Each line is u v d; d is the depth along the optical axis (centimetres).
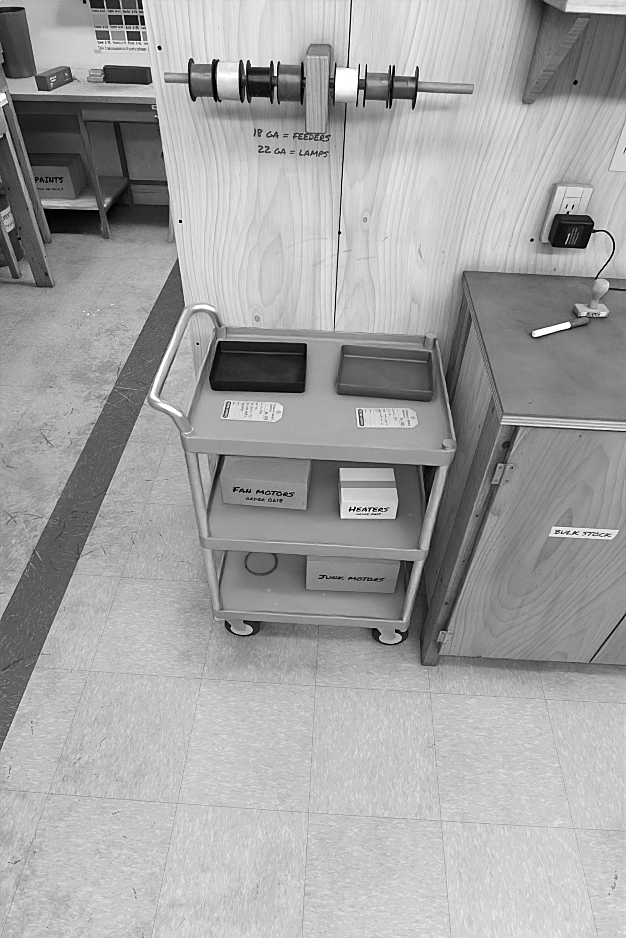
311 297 135.8
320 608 154.5
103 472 209.5
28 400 237.7
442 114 107.9
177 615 169.1
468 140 110.7
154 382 109.2
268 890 122.6
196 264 131.6
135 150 364.8
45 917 118.2
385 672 158.1
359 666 159.1
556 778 139.6
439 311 136.5
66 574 178.2
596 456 99.6
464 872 125.6
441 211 120.4
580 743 145.6
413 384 124.9
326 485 144.9
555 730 147.8
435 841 129.7
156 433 224.9
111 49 327.1
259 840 129.2
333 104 99.6
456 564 126.5
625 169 112.5
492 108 106.7
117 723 146.8
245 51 102.6
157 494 202.5
